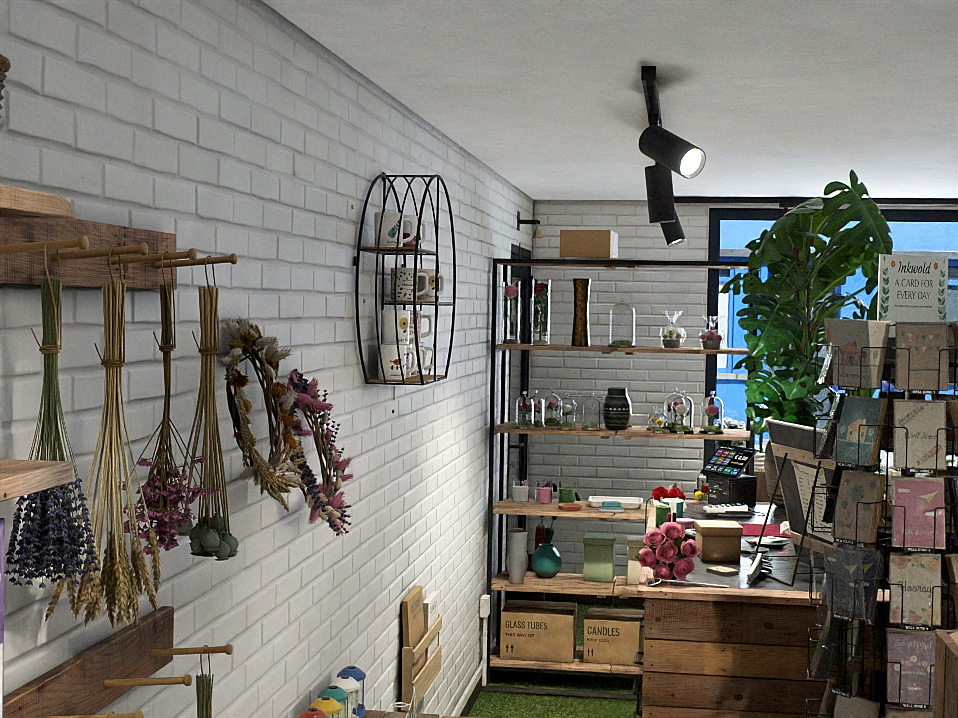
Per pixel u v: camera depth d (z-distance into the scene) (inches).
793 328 212.82
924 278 142.88
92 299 80.11
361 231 144.10
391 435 164.49
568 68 139.29
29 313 72.46
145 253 71.43
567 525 313.77
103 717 72.50
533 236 284.65
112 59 82.00
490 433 244.31
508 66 138.76
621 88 151.45
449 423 205.78
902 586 133.77
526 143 204.60
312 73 126.11
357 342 146.35
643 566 164.39
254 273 110.23
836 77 141.80
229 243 104.02
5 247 64.75
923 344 134.31
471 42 126.38
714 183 264.56
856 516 136.14
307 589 128.28
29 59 71.63
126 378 85.40
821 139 193.47
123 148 83.97
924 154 209.60
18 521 65.04
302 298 124.23
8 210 52.57
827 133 186.79
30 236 69.91
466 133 193.89
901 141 194.11
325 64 130.55
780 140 195.45
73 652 78.68
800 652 157.22
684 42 124.56
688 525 200.71
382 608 161.29
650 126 161.74
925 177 245.34
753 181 258.96
